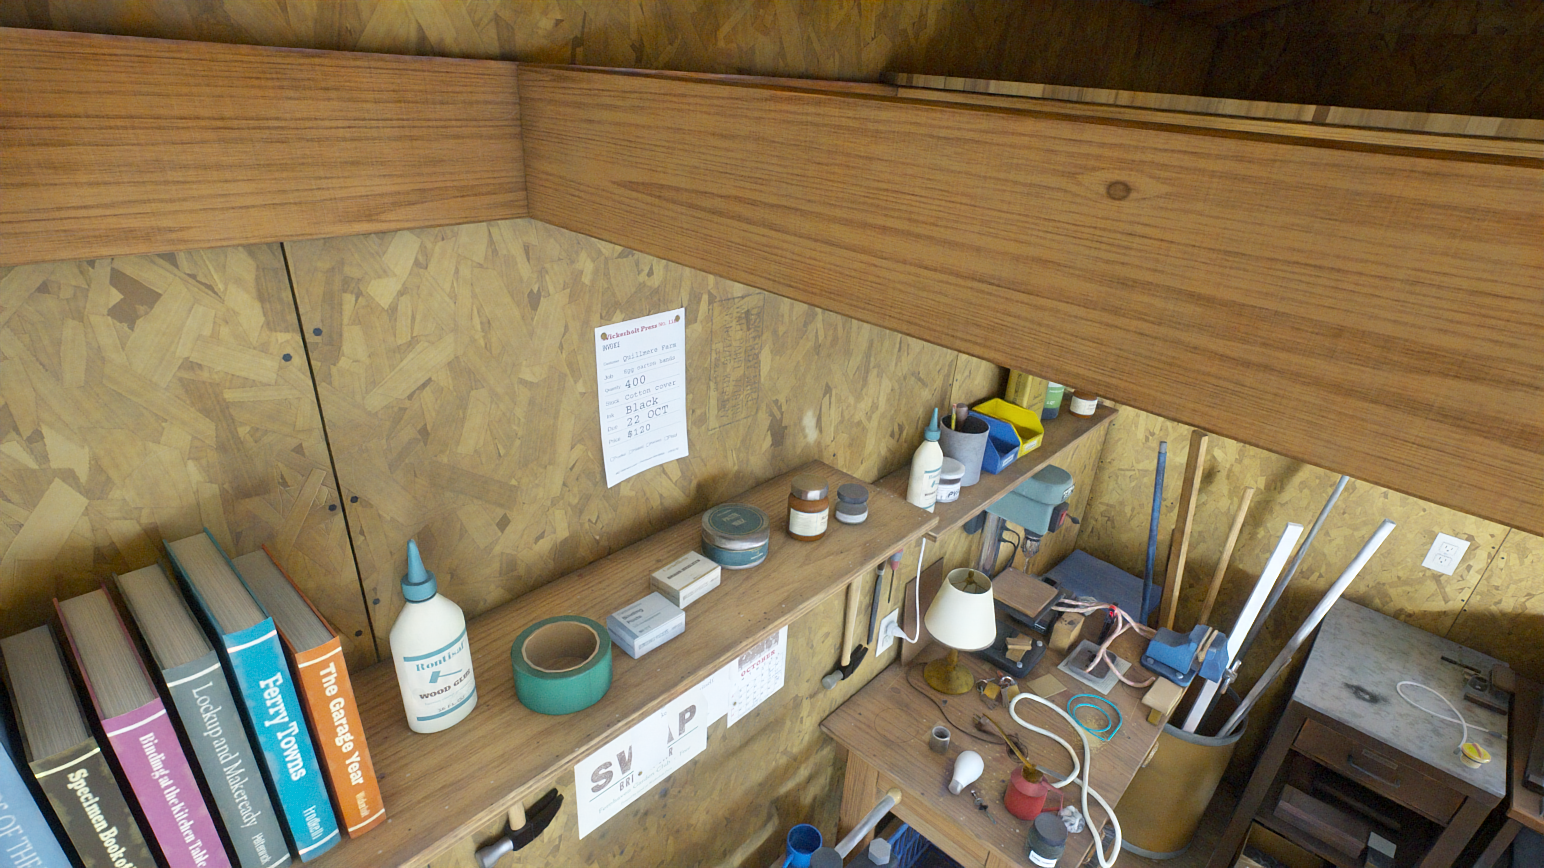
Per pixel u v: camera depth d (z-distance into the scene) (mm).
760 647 1450
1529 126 696
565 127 665
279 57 560
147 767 508
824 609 1591
